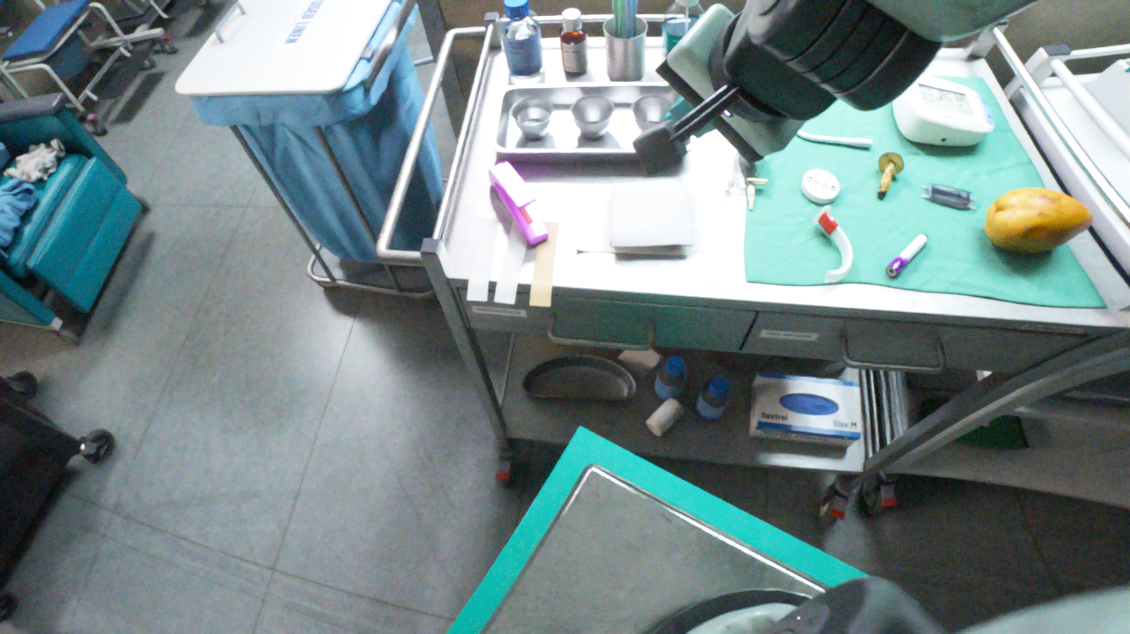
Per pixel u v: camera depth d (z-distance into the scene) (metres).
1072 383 0.628
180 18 3.459
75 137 2.064
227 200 2.352
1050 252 0.534
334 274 1.834
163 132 2.775
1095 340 0.503
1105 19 0.709
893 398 1.111
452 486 1.491
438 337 1.747
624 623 0.295
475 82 0.887
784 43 0.233
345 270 1.830
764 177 0.708
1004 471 0.960
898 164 0.634
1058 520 1.013
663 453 1.146
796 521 1.186
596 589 0.311
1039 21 0.726
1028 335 0.524
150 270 2.258
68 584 1.605
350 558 1.455
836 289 0.600
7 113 2.022
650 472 0.552
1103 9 0.701
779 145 0.333
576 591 0.313
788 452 1.061
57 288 1.921
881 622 0.128
